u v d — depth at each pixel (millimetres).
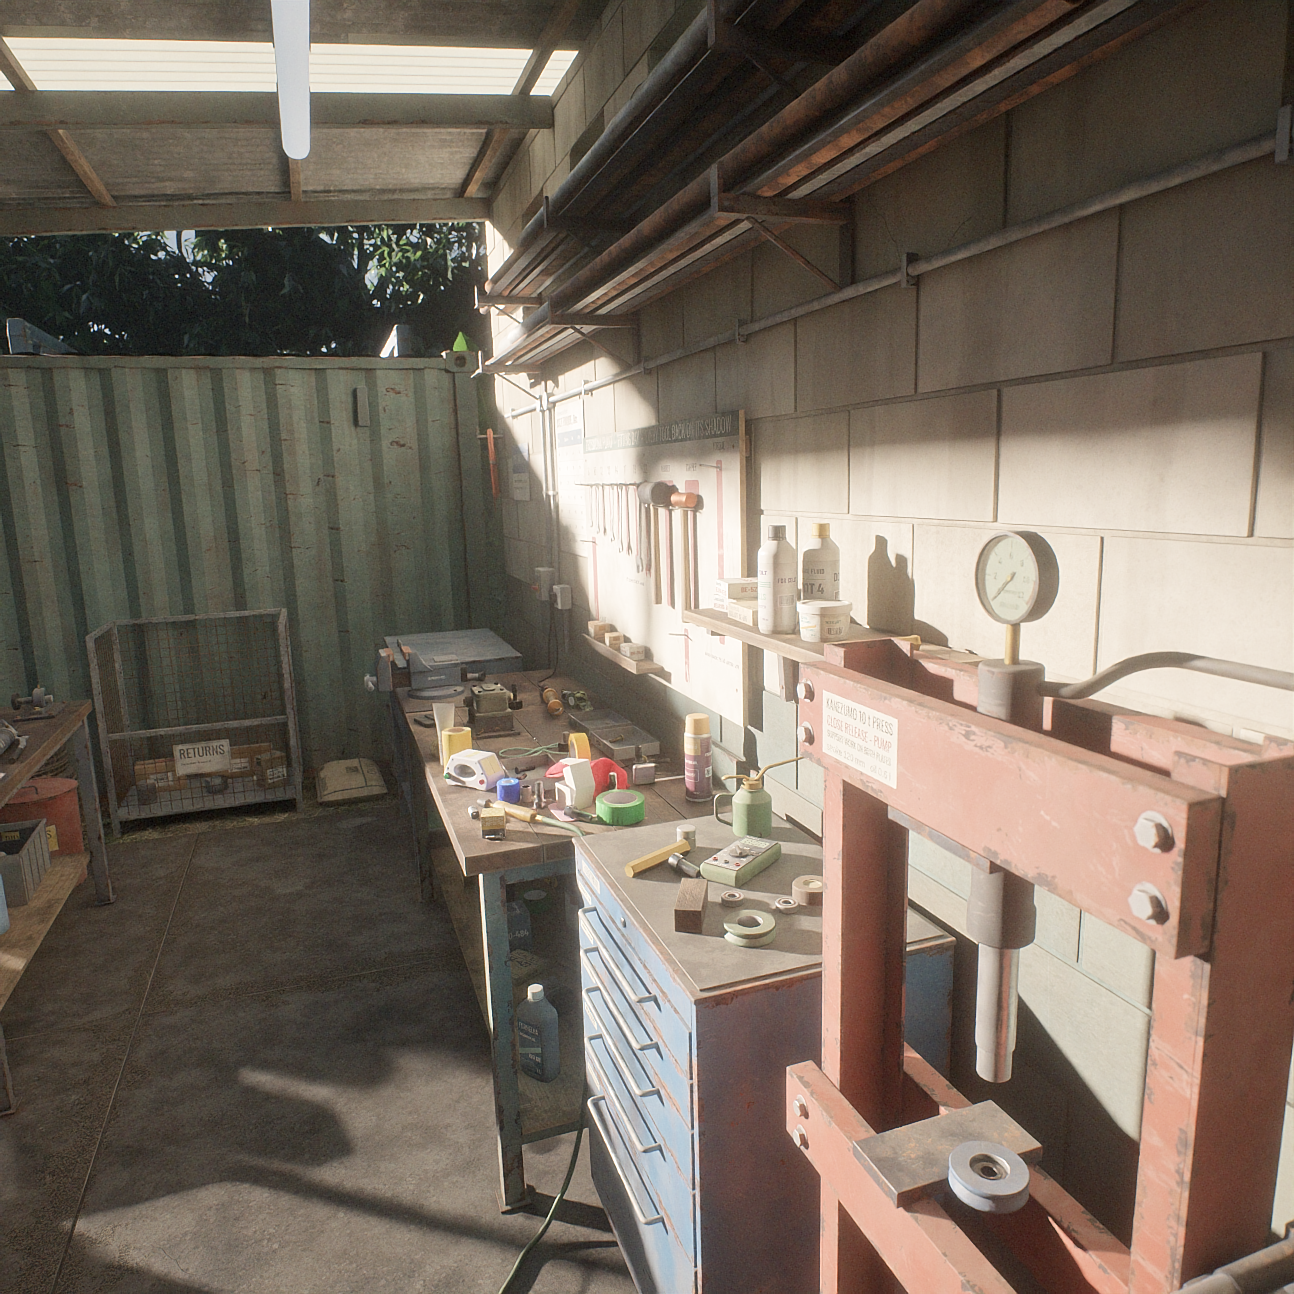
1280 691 967
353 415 5297
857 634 1617
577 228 2585
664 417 2565
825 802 1189
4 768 2854
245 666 5315
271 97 3028
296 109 2660
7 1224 2159
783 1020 1394
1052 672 1280
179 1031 2928
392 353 8697
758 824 1895
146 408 4949
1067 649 1244
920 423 1495
